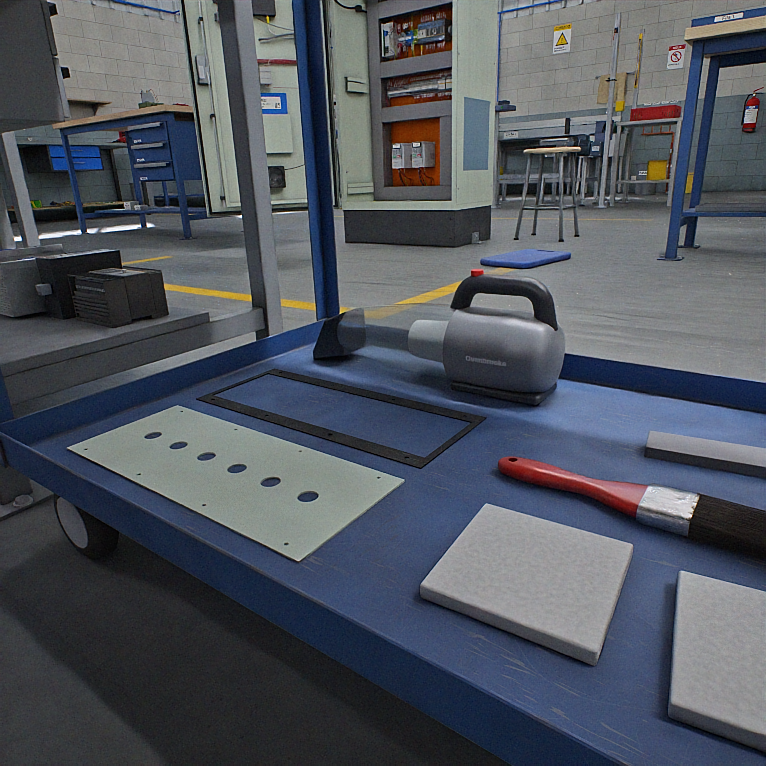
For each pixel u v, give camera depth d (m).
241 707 0.453
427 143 3.434
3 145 1.787
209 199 3.178
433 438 0.614
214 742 0.425
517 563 0.396
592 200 6.983
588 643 0.327
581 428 0.624
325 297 0.994
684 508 0.443
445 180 3.401
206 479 0.544
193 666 0.493
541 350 0.654
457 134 2.952
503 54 9.012
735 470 0.522
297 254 3.121
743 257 2.456
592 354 1.268
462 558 0.403
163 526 0.423
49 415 0.645
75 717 0.450
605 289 1.929
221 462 0.576
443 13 3.156
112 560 0.636
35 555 0.650
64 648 0.517
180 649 0.511
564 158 8.928
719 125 7.639
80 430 0.670
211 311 1.835
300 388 0.776
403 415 0.676
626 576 0.397
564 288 1.971
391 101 3.572
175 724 0.441
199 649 0.510
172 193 8.447
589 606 0.355
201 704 0.457
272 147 3.217
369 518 0.476
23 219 1.865
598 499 0.478
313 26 0.850
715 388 0.667
